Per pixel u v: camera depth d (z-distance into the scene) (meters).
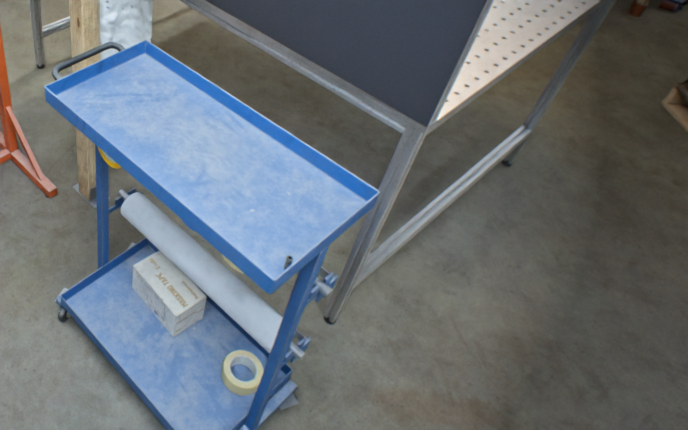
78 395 1.806
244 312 1.527
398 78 1.381
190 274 1.642
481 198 2.427
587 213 2.371
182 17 3.479
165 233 1.708
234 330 1.845
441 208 2.095
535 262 2.190
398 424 1.749
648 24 3.468
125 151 1.279
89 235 2.266
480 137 2.709
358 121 2.786
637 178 2.520
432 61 1.296
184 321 1.804
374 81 1.437
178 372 1.742
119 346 1.802
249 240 1.102
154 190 1.177
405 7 1.296
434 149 2.645
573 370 1.878
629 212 2.377
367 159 2.593
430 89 1.327
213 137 1.315
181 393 1.695
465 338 1.958
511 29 1.701
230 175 1.228
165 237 1.702
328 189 1.200
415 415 1.769
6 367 1.870
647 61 3.181
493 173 2.535
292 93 2.943
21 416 1.757
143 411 1.771
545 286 2.112
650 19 3.511
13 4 3.574
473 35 1.233
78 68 1.987
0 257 2.186
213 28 3.391
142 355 1.781
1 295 2.065
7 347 1.921
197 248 1.665
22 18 3.454
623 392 1.826
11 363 1.880
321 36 1.511
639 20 3.501
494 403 1.798
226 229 1.121
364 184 1.162
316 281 1.288
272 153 1.278
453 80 1.309
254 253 1.079
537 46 1.636
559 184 2.490
